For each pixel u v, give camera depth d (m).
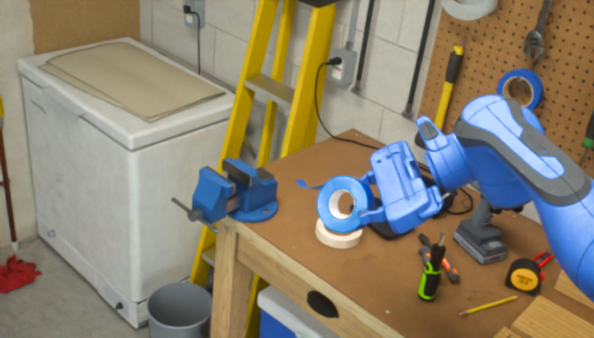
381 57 1.998
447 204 1.778
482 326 1.419
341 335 1.581
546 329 1.407
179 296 2.338
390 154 1.164
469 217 1.783
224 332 1.939
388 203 1.061
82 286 2.667
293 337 1.843
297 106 2.015
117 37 2.775
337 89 2.162
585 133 1.612
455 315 1.439
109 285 2.504
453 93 1.834
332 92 2.182
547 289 1.555
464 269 1.583
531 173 0.829
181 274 2.524
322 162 1.944
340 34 2.081
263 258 1.703
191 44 2.626
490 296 1.508
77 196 2.454
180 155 2.239
